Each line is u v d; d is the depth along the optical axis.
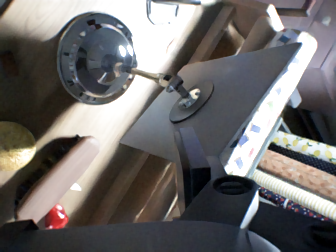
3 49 0.419
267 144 1.227
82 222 0.596
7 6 0.410
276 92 0.570
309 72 1.225
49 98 0.480
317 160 1.262
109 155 0.590
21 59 0.437
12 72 0.422
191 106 0.386
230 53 0.734
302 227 0.066
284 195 1.116
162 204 0.565
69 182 0.501
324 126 1.721
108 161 0.593
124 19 0.524
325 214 0.997
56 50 0.462
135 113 0.601
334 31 1.197
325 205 1.001
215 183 0.078
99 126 0.556
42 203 0.480
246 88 0.329
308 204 1.040
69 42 0.465
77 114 0.520
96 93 0.510
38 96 0.468
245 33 0.725
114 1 0.503
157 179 0.699
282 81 0.573
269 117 0.568
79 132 0.533
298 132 1.929
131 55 0.533
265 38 0.614
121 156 0.610
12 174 0.478
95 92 0.508
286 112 1.743
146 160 0.658
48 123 0.492
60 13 0.453
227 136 0.291
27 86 0.454
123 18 0.522
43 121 0.485
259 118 0.562
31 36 0.437
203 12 0.638
